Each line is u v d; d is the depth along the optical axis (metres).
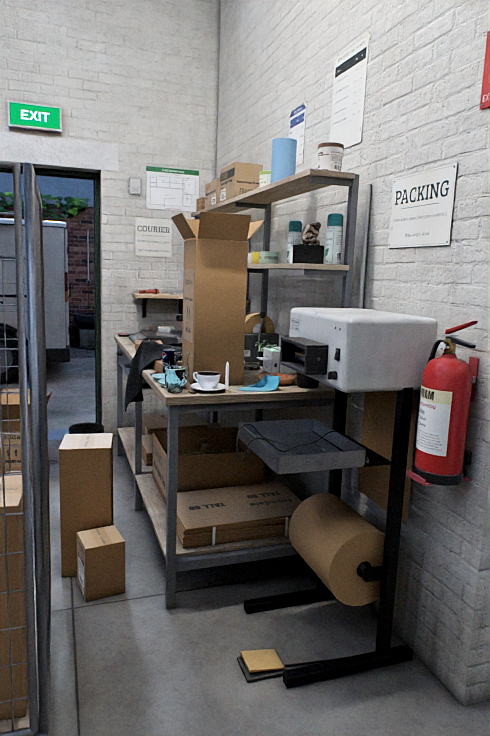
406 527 2.072
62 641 2.034
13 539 1.374
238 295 2.266
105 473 2.408
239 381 2.331
